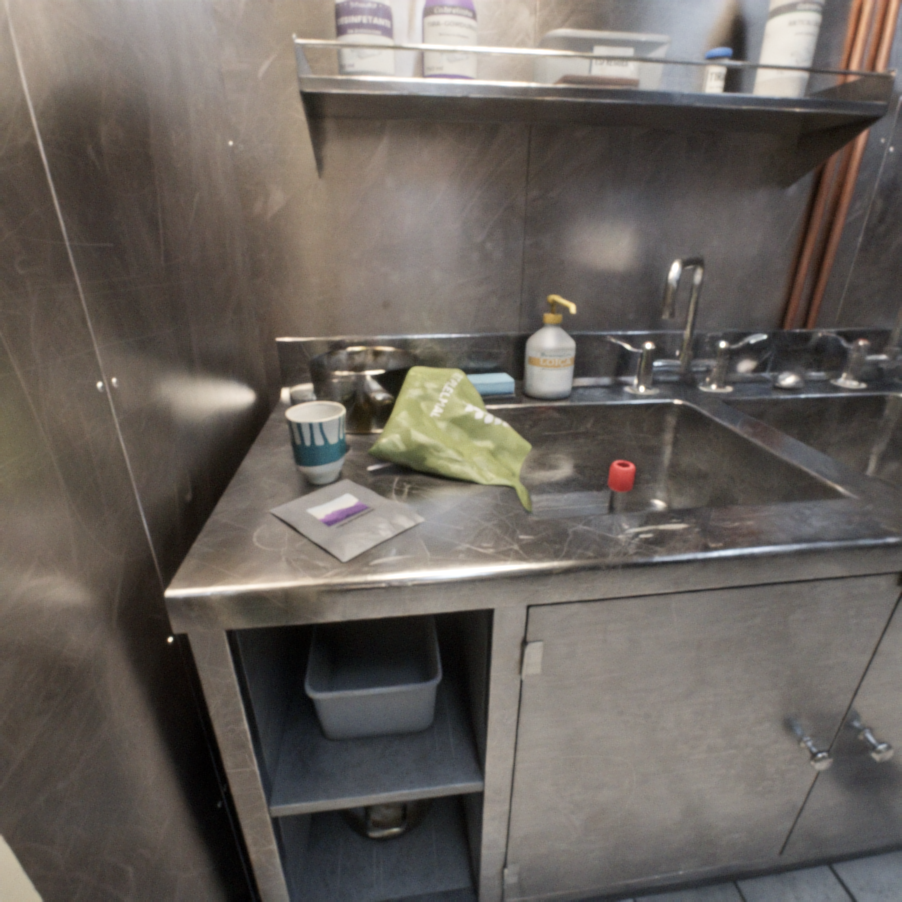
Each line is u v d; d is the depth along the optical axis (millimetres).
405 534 592
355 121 931
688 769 755
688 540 580
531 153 990
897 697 750
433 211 1011
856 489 698
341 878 870
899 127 1054
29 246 374
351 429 878
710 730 723
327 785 705
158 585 556
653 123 948
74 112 438
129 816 473
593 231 1063
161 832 534
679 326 1174
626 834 805
